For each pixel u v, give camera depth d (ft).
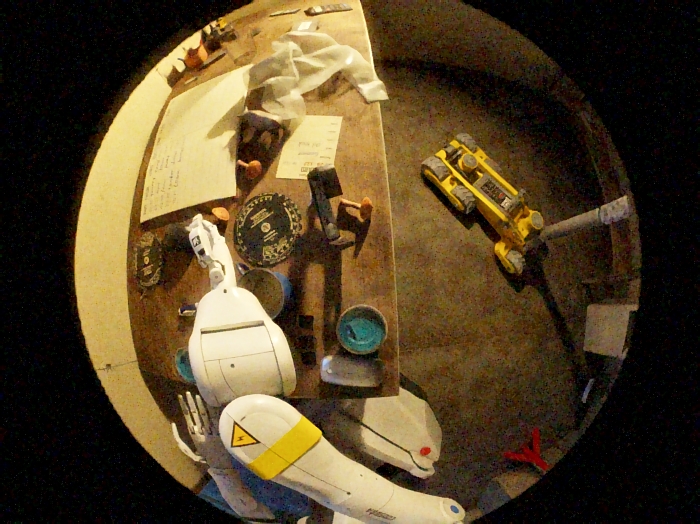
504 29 2.100
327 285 1.579
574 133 4.293
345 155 1.637
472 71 4.122
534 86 3.921
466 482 3.708
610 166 2.901
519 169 4.181
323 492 0.597
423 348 3.970
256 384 0.708
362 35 1.741
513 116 4.278
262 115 1.476
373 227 1.602
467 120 4.252
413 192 4.144
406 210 4.123
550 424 3.774
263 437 0.595
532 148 4.221
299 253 1.593
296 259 1.591
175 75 1.697
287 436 0.622
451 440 3.829
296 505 3.677
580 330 3.941
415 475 2.347
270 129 1.497
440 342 3.974
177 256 1.597
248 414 0.609
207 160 1.595
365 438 2.441
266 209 1.601
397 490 0.714
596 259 4.048
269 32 1.773
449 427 3.854
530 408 3.840
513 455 3.515
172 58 1.324
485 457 3.767
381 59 4.095
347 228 1.603
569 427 3.713
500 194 3.650
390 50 3.822
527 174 4.175
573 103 3.010
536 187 4.156
